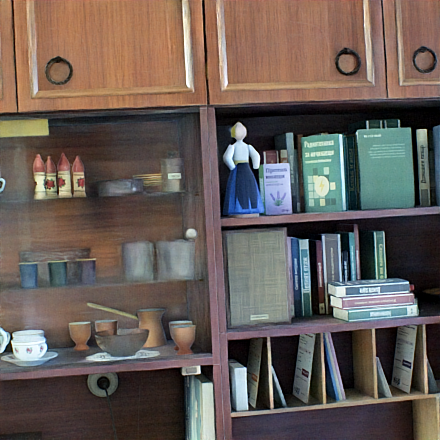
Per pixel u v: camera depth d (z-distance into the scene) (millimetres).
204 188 2574
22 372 2501
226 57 2559
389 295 2695
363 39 2621
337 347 3023
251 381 2899
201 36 2547
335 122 3013
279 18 2581
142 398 2924
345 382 3029
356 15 2617
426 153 2824
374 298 2687
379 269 2865
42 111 2490
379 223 3041
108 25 2507
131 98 2519
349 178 2846
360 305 2681
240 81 2566
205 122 2572
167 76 2534
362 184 2740
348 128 3015
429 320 2683
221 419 2589
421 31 2648
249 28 2568
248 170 2666
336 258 2840
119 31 2512
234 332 2592
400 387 2970
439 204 2794
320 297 2837
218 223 2581
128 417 2918
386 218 3044
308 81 2596
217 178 2579
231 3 2559
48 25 2481
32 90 2471
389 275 3048
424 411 2971
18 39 2469
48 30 2482
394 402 3057
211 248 2579
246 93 2569
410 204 2738
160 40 2530
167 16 2532
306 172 2771
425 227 3066
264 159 2812
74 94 2489
